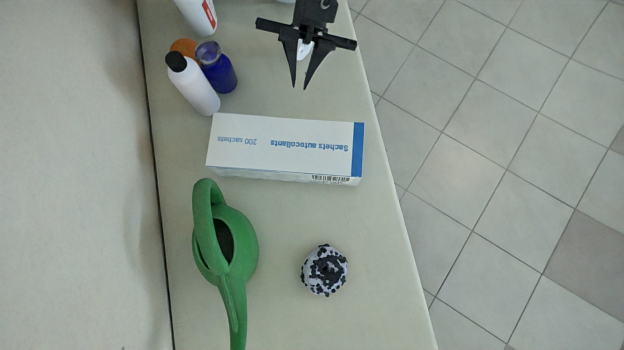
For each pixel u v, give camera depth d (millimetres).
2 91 372
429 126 1516
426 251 1401
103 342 437
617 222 1416
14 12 420
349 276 631
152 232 622
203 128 697
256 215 658
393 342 606
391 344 606
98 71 555
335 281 598
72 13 523
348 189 666
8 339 327
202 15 681
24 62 410
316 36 582
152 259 603
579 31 1603
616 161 1470
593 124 1507
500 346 1321
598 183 1451
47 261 376
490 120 1518
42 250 373
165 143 691
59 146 430
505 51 1589
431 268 1386
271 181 672
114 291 478
